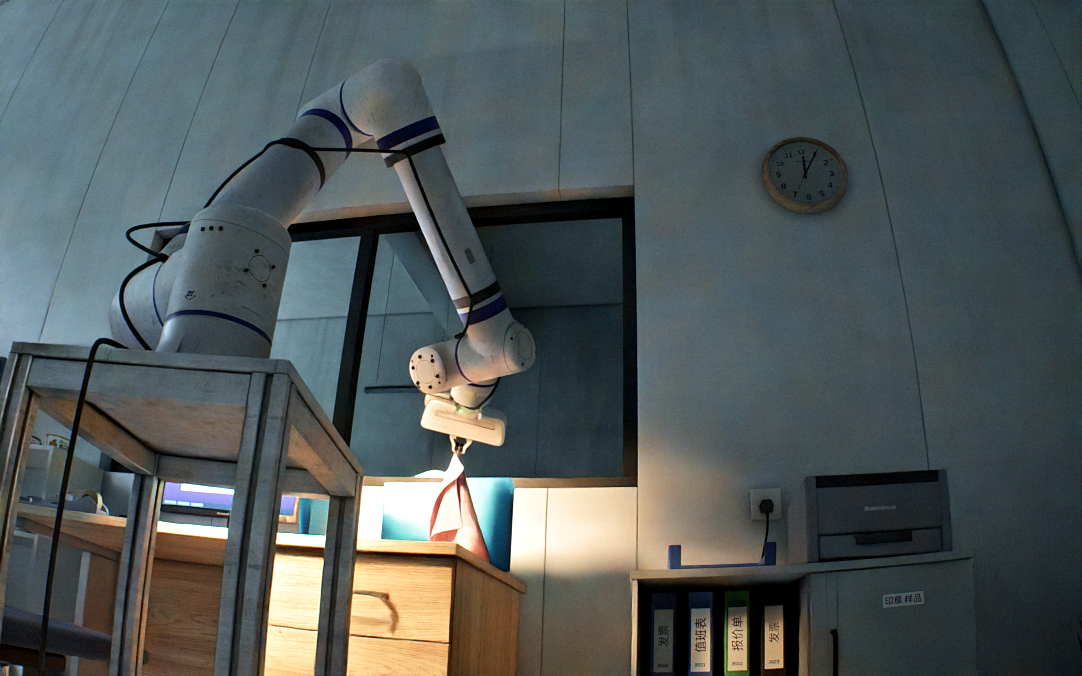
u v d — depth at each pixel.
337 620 1.031
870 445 2.176
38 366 0.763
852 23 2.872
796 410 2.265
